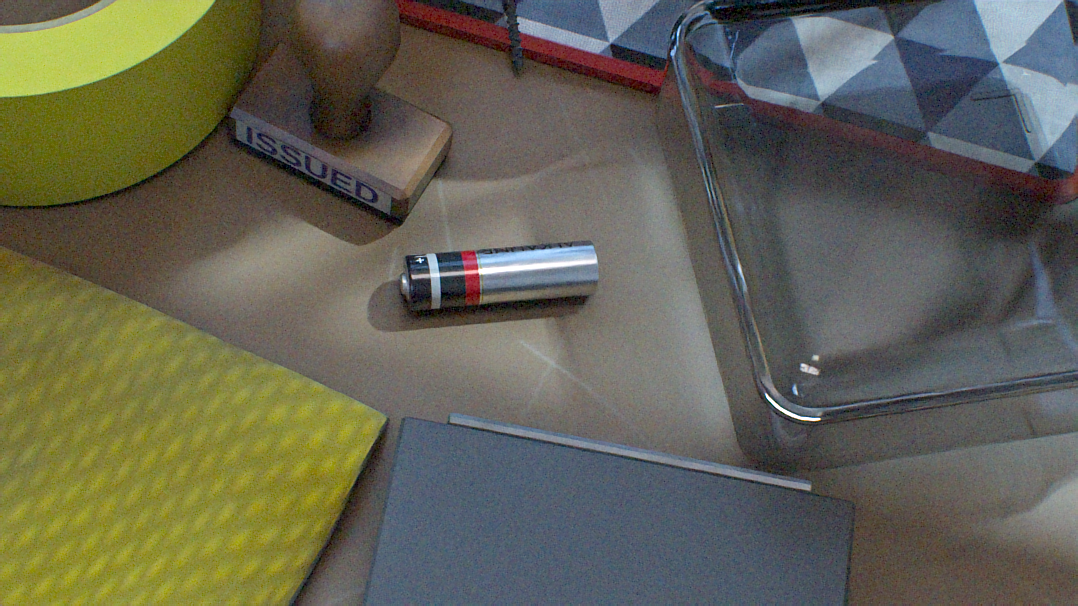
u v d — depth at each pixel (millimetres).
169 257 577
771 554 534
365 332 572
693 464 544
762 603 528
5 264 557
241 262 578
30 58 540
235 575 522
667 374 575
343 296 576
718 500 540
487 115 609
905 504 564
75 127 551
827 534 538
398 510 529
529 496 535
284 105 584
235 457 535
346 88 554
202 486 531
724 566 531
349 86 552
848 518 541
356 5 542
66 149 558
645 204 601
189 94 568
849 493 564
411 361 569
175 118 571
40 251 573
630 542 532
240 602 520
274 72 589
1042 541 563
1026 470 573
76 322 547
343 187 584
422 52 617
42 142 553
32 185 569
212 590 519
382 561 522
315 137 581
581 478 539
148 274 573
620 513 535
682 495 539
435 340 573
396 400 563
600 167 605
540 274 571
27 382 542
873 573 554
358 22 541
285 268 579
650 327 582
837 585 532
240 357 554
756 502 540
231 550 525
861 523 560
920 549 559
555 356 574
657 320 583
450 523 529
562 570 526
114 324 549
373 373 566
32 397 542
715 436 568
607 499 537
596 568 527
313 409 547
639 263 591
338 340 570
